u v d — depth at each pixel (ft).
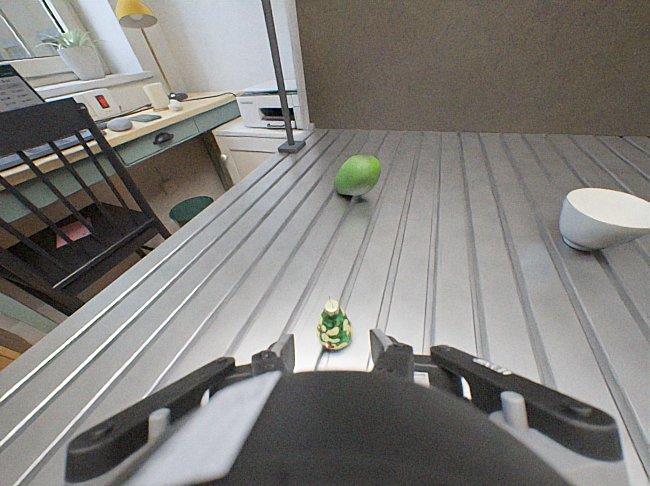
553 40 1.484
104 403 0.679
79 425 0.666
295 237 1.158
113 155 2.436
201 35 3.984
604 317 0.728
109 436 0.191
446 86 1.831
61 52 3.337
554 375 0.626
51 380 0.743
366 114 2.181
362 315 0.810
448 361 0.301
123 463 0.192
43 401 0.699
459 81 1.783
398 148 1.959
